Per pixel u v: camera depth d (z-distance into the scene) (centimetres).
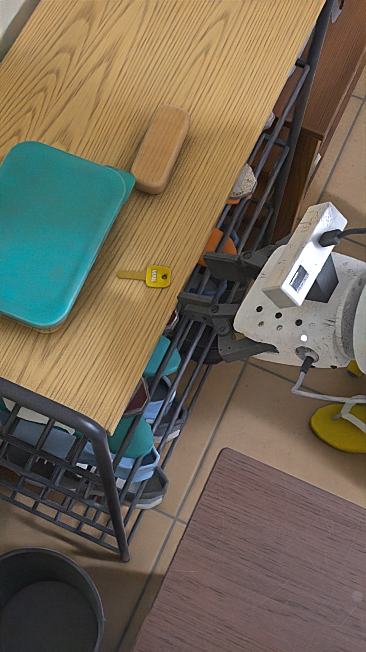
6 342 87.2
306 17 101.7
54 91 97.4
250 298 79.9
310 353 75.6
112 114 96.6
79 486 142.6
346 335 74.6
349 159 196.0
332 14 139.6
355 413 174.5
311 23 101.5
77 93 97.4
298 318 76.0
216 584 86.5
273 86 98.3
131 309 88.7
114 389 85.8
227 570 87.0
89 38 100.0
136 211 92.6
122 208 92.6
